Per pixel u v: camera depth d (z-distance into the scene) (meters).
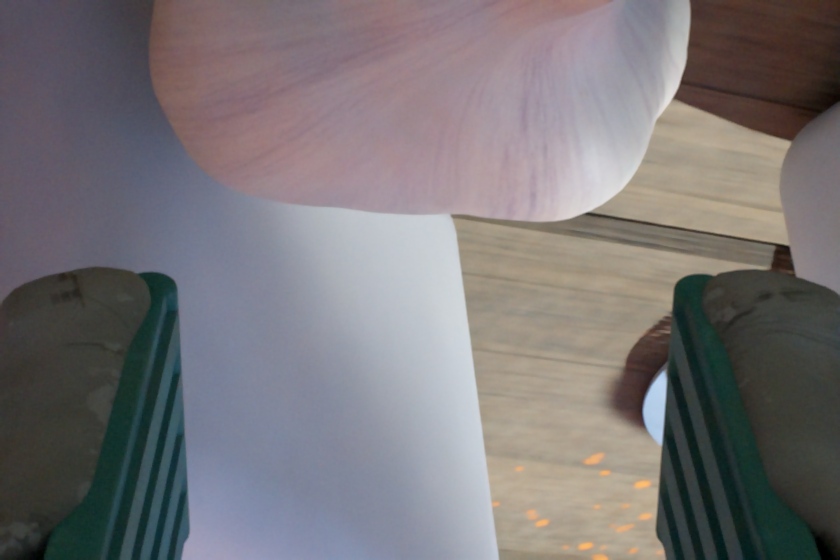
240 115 0.234
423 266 0.318
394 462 0.287
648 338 0.413
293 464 0.260
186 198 0.257
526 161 0.239
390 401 0.292
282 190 0.240
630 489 0.482
